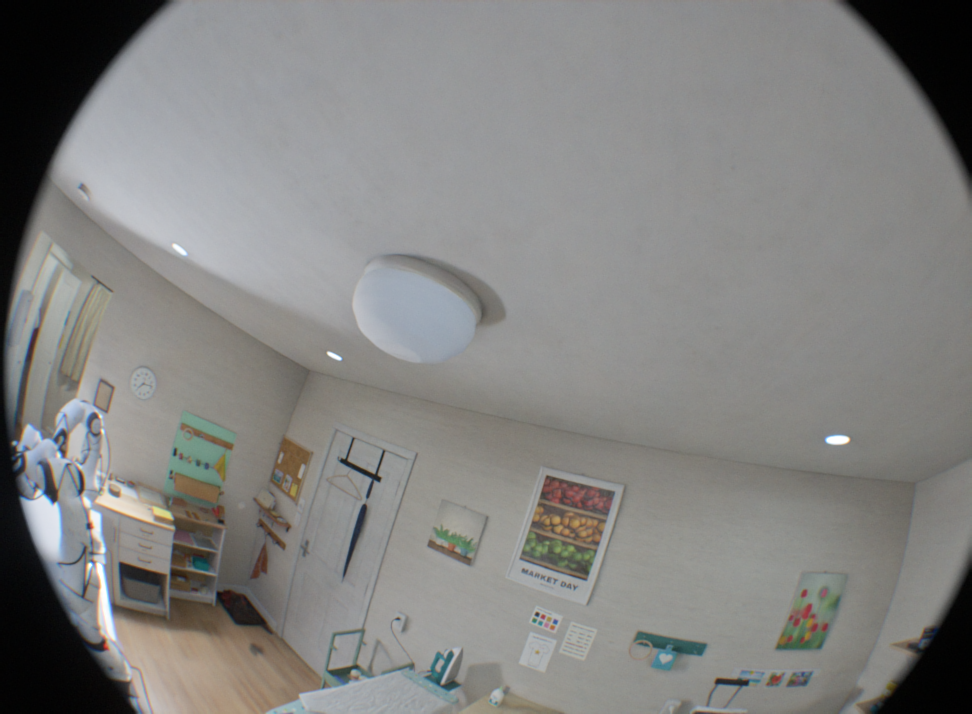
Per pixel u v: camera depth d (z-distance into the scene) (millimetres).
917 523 742
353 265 854
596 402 1296
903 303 302
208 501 2171
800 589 1046
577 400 1344
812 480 1255
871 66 84
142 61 167
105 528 962
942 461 578
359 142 446
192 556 1933
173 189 628
